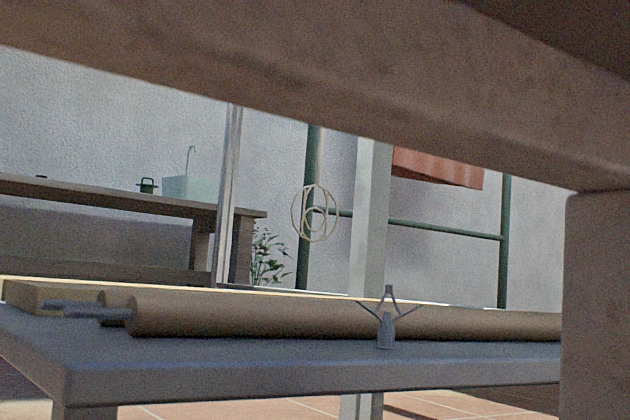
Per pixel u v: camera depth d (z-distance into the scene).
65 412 0.269
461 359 0.324
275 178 2.500
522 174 0.208
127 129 2.158
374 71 0.143
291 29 0.130
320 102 0.143
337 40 0.137
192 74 0.130
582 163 0.193
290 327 0.351
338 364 0.277
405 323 0.401
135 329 0.303
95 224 2.079
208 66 0.124
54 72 2.027
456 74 0.160
